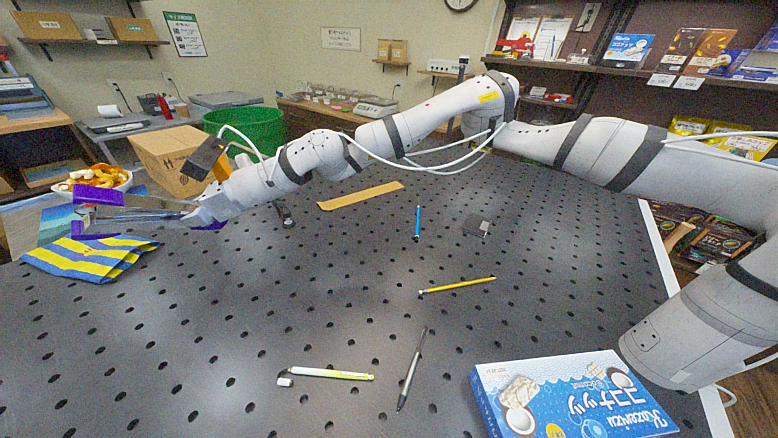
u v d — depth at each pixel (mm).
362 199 780
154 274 503
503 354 407
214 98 2336
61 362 362
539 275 555
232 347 394
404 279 527
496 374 343
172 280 493
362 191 821
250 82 2849
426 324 445
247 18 2580
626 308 494
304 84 2819
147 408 324
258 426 316
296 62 2731
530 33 1469
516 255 606
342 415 330
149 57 2101
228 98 2364
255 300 480
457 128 1800
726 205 302
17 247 683
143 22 1835
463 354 404
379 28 2023
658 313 373
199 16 2263
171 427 310
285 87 3030
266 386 353
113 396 333
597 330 451
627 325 462
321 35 2370
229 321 430
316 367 377
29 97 1599
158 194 940
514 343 424
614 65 1173
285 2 2439
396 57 1953
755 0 1018
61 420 309
